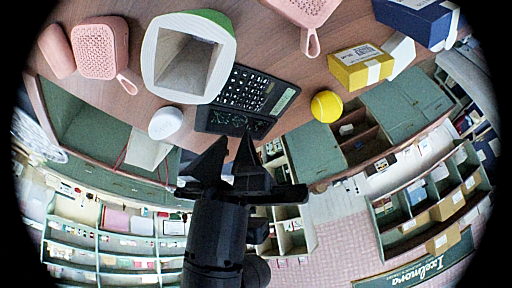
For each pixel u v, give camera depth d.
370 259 0.773
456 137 0.462
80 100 0.240
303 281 1.048
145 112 0.213
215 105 0.232
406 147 0.905
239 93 0.220
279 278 1.214
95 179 0.733
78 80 0.097
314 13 0.097
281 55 0.176
